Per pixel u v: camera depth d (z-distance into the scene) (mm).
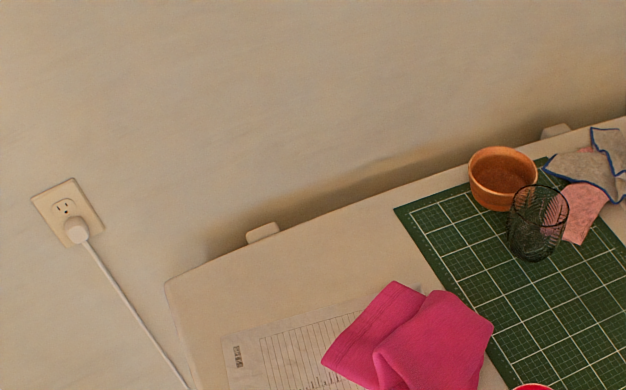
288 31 651
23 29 480
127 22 540
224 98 696
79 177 683
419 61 786
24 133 585
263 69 685
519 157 852
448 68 820
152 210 798
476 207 868
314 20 653
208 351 769
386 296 788
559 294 796
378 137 889
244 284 816
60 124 604
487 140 1009
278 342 773
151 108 654
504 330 772
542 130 1048
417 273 818
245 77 683
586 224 836
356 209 873
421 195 884
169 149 723
